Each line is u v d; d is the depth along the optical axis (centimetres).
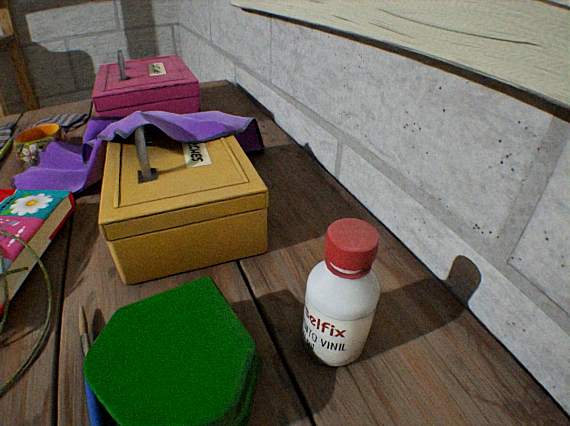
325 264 19.6
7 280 24.8
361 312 18.6
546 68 14.9
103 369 17.3
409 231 31.9
